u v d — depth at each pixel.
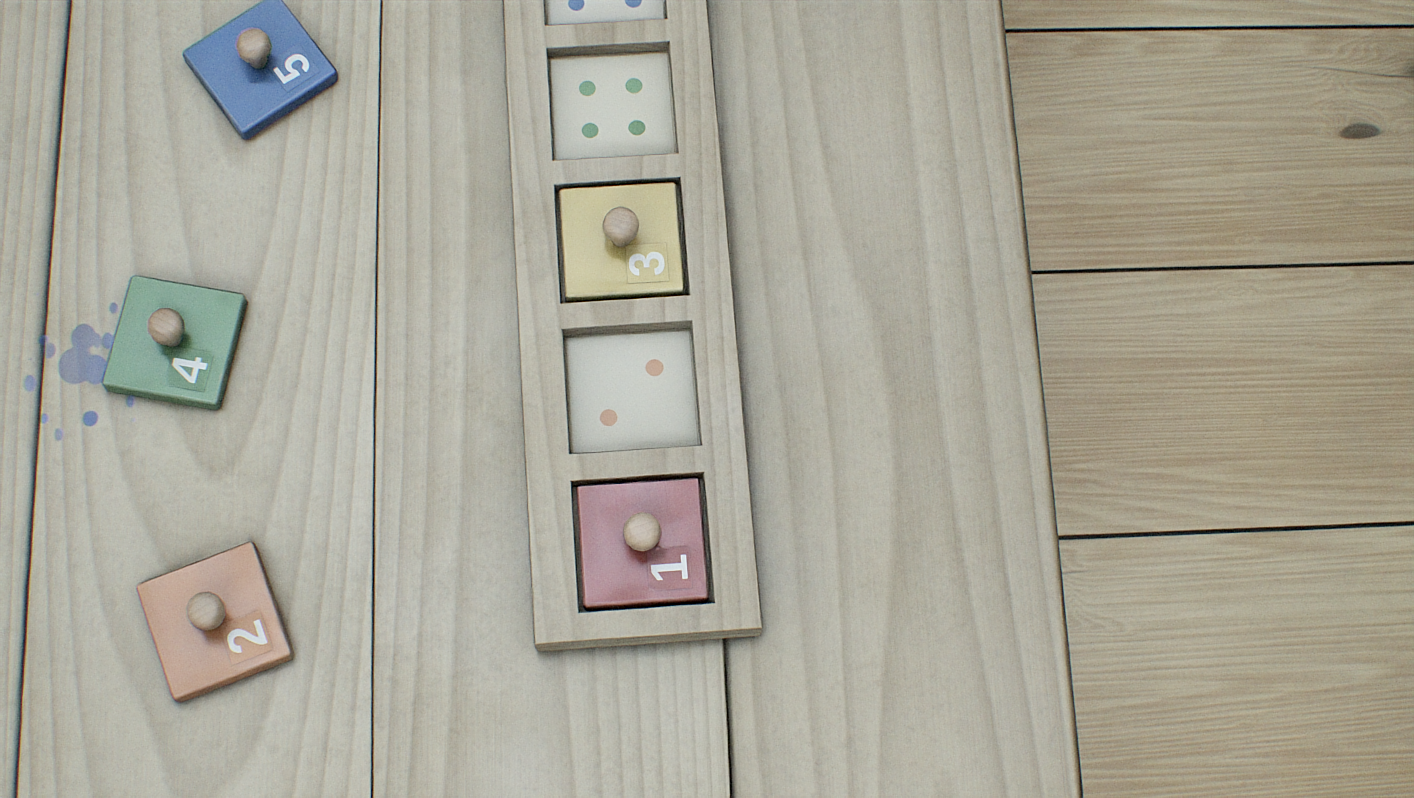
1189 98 1.458
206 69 0.872
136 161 0.867
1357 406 1.383
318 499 0.819
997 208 0.873
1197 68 1.467
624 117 0.875
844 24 0.900
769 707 0.797
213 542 0.812
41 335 0.841
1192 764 1.297
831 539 0.821
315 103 0.879
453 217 0.863
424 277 0.853
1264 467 1.366
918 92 0.890
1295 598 1.336
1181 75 1.465
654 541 0.787
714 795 0.785
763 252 0.862
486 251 0.858
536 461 0.814
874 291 0.858
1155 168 1.439
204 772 0.781
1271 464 1.367
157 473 0.821
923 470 0.832
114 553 0.809
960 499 0.828
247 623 0.792
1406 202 1.437
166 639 0.789
